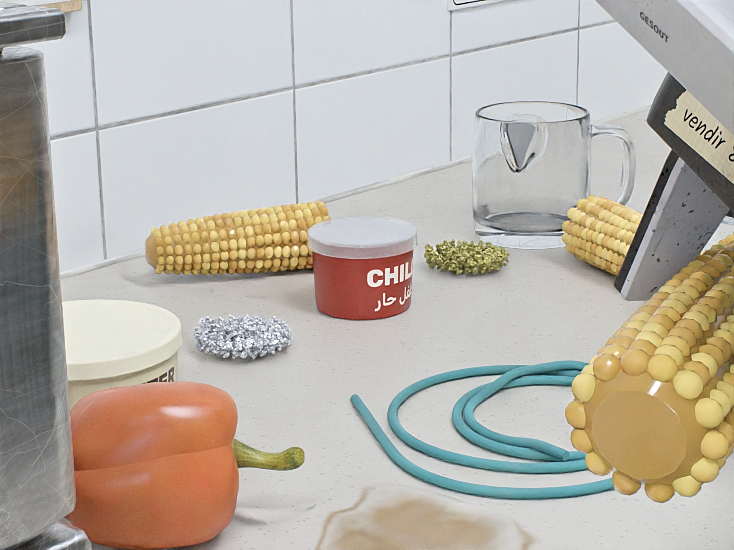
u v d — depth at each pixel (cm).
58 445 55.3
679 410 43.8
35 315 53.4
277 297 107.1
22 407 53.7
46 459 54.9
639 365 44.0
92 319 87.8
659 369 43.8
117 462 68.2
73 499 56.6
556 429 84.4
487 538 72.1
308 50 127.1
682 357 44.3
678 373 43.8
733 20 36.1
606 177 138.6
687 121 46.9
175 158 118.4
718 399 44.0
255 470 79.9
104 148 113.1
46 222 53.2
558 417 86.0
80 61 110.1
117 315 88.4
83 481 67.9
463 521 73.8
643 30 39.0
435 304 105.1
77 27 109.4
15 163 51.7
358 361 94.9
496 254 111.4
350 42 130.7
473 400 87.1
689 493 44.8
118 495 68.0
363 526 73.6
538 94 152.2
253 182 125.1
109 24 111.4
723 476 78.4
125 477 68.0
